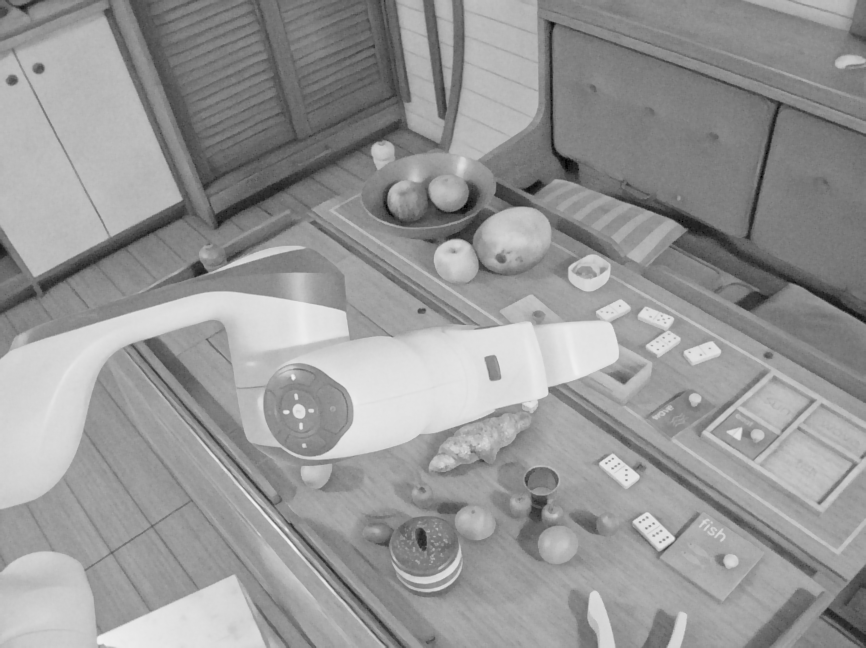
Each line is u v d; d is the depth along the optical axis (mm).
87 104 2373
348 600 1001
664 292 1321
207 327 1391
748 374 1178
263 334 602
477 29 2411
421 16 2605
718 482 1054
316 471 1096
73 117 2367
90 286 2648
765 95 1418
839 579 935
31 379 557
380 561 1033
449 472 1119
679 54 1517
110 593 1820
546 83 1873
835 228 1471
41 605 816
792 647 1548
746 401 1132
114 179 2575
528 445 1136
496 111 2511
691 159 1661
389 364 552
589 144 1886
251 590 1790
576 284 1336
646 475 1076
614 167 1866
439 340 609
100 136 2459
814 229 1514
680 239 1935
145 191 2675
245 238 1517
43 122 2314
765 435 1078
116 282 2645
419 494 1050
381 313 1363
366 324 1349
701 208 1725
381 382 539
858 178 1370
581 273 1329
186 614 1212
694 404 1132
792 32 1537
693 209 1747
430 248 1471
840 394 1131
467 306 1351
